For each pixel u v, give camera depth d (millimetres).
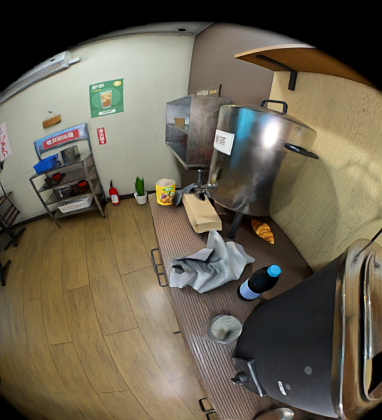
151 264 1449
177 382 785
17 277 1113
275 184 338
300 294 188
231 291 413
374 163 155
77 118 884
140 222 1801
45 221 1737
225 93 557
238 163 325
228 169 356
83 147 1238
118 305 1161
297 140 225
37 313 938
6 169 834
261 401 196
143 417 500
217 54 291
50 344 783
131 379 757
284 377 114
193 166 919
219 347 311
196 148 831
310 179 390
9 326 707
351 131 163
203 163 943
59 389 482
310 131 201
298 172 318
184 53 428
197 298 395
